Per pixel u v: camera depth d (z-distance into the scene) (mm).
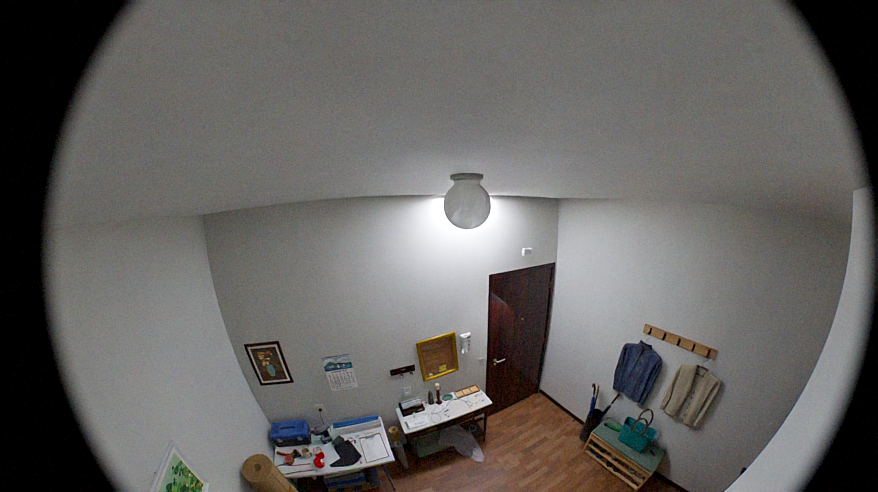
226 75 91
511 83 183
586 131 298
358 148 387
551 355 3078
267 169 411
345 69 140
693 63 84
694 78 99
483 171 758
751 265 912
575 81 164
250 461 877
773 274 733
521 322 2798
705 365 1221
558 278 2903
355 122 261
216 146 204
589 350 2480
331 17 80
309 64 121
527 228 2589
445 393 2467
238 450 890
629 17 71
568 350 2789
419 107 238
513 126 308
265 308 1522
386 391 2130
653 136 259
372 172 669
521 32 109
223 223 1271
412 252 2045
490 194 2205
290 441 1467
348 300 1850
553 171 711
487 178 951
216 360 1091
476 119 284
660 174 534
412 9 88
